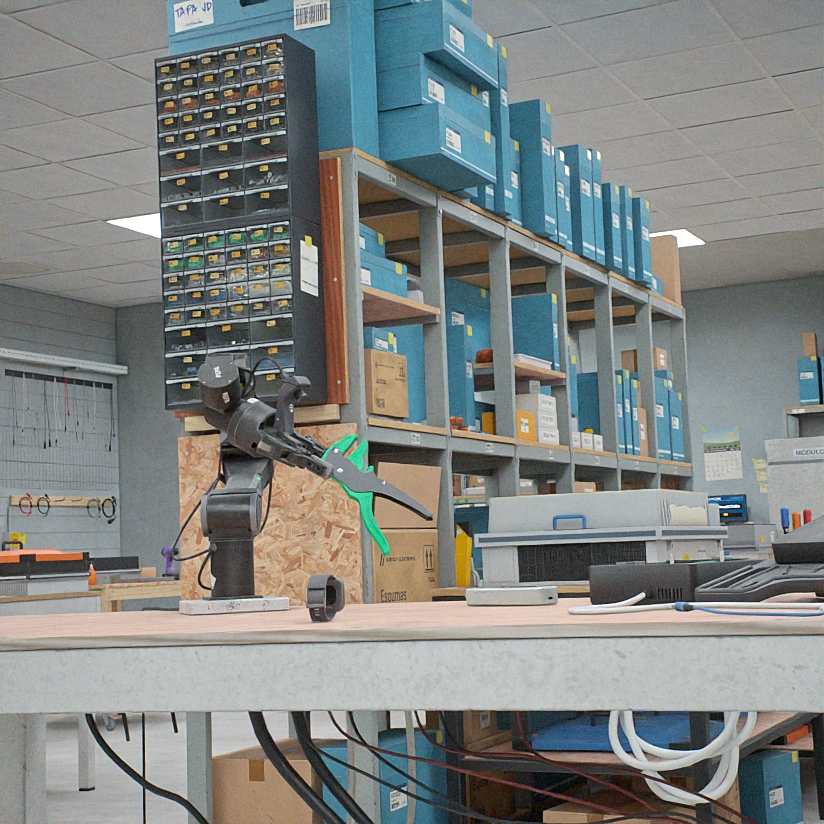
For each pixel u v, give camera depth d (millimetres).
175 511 12188
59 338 11892
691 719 3748
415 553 4091
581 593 3861
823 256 11580
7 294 11387
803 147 8375
